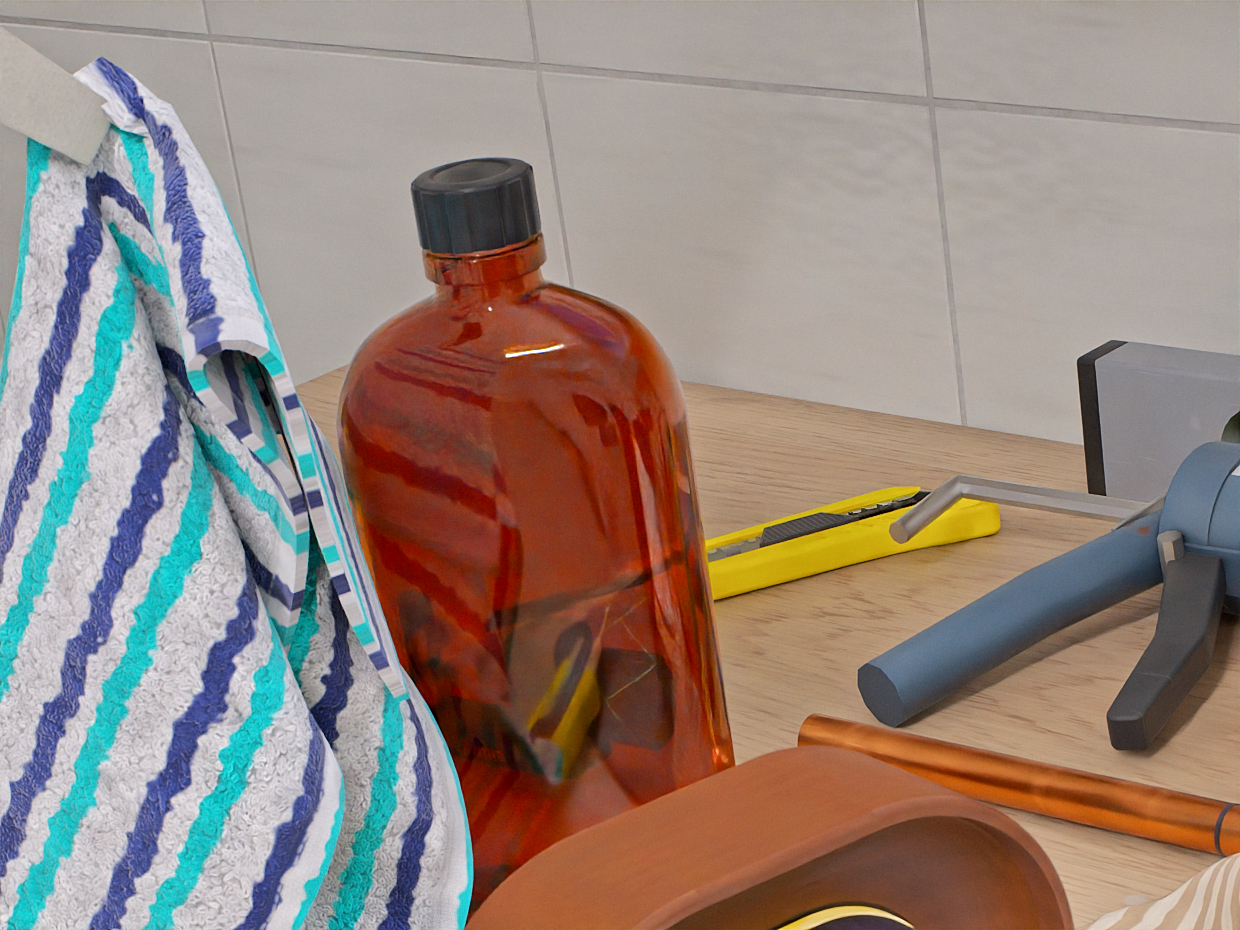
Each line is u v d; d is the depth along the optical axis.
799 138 1.353
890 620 1.189
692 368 1.443
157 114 0.853
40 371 0.866
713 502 1.312
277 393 0.856
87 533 0.869
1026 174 1.287
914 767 1.062
